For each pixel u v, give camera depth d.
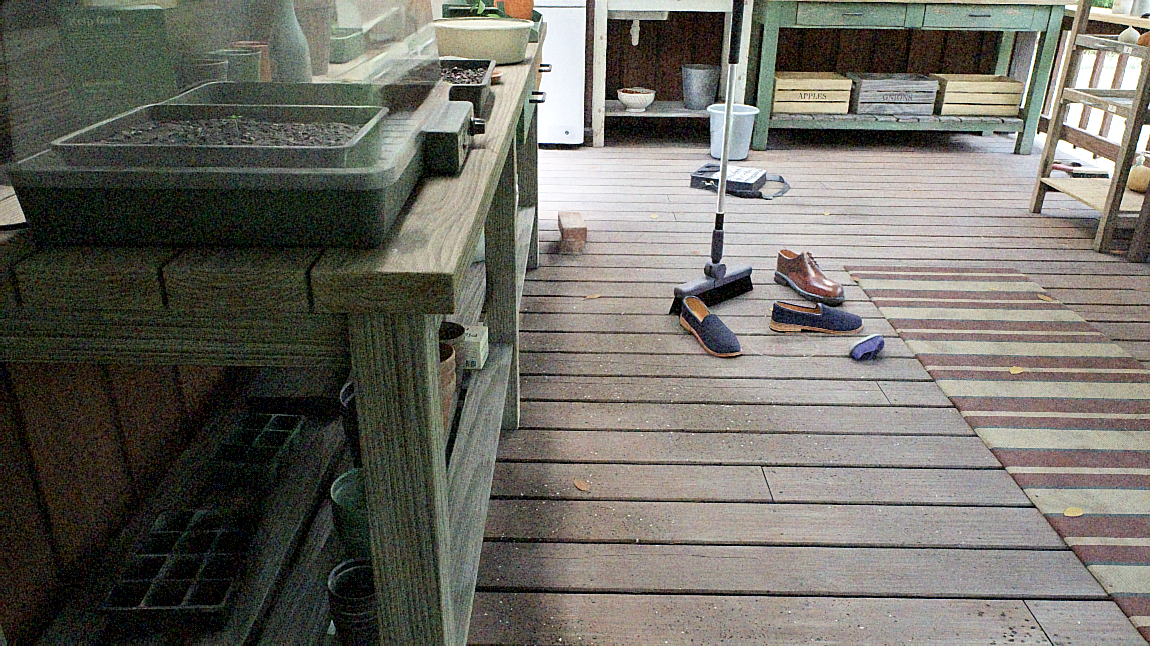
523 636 1.510
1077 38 3.604
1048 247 3.492
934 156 4.961
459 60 1.563
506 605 1.579
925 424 2.194
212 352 0.796
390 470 0.830
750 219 3.787
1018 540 1.771
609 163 4.696
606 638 1.508
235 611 1.221
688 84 5.109
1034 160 4.902
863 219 3.811
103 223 0.759
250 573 1.294
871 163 4.780
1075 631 1.538
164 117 0.945
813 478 1.967
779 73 5.229
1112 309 2.905
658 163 4.711
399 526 0.857
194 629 1.188
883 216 3.857
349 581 1.147
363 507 1.306
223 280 0.733
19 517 1.176
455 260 0.755
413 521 0.854
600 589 1.624
